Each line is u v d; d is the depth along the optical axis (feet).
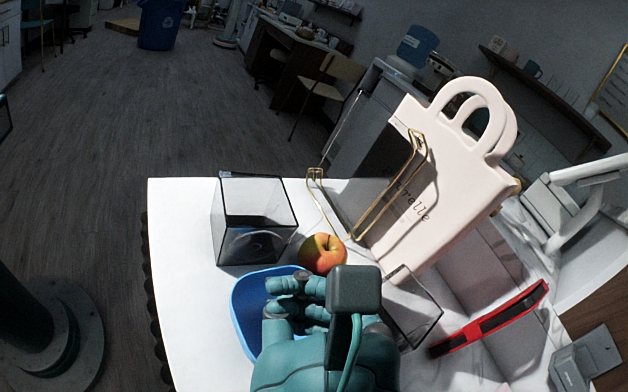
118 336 2.204
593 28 2.036
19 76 3.766
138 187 3.751
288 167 5.979
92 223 2.923
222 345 0.702
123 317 2.384
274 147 6.343
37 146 3.070
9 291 0.945
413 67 4.743
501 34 3.615
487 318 0.762
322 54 7.029
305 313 0.640
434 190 0.995
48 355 1.341
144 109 5.230
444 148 0.938
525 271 1.005
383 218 1.223
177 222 0.940
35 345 1.221
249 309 0.813
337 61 5.475
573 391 0.579
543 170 3.407
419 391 0.825
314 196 1.433
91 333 1.946
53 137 3.397
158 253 0.814
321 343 0.395
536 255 1.214
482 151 0.813
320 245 0.956
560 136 3.087
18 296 1.055
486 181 0.814
